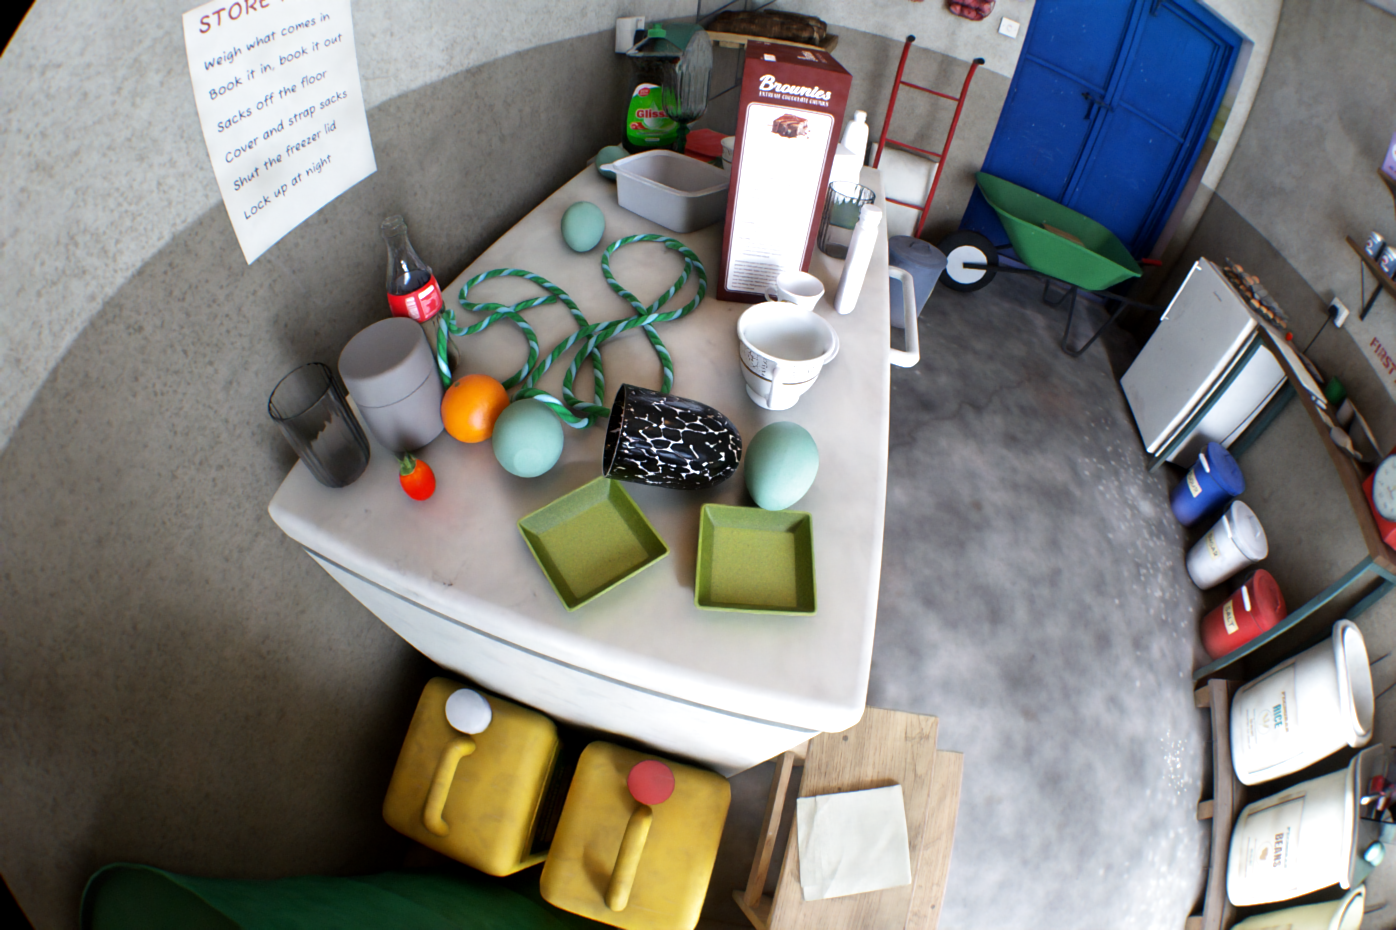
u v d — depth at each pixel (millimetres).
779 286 483
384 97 412
